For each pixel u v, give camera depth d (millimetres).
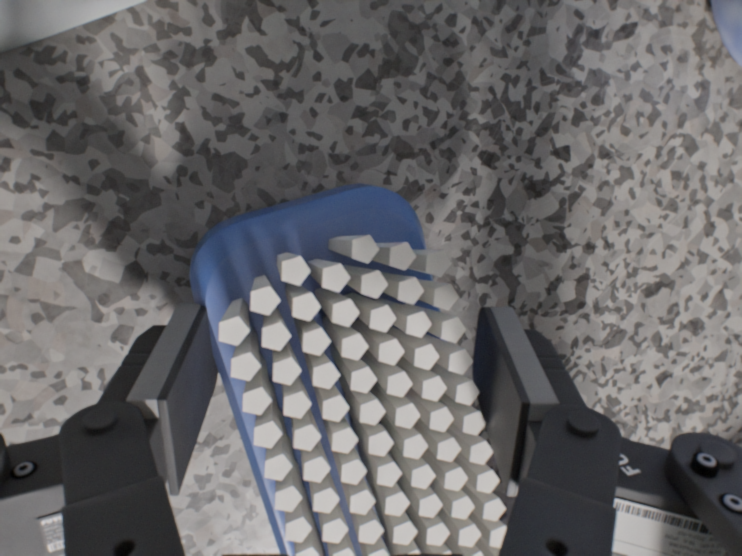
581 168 177
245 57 144
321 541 152
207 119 144
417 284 121
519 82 165
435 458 138
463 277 173
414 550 134
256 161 149
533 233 177
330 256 139
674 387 205
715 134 188
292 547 152
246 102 146
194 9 138
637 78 176
